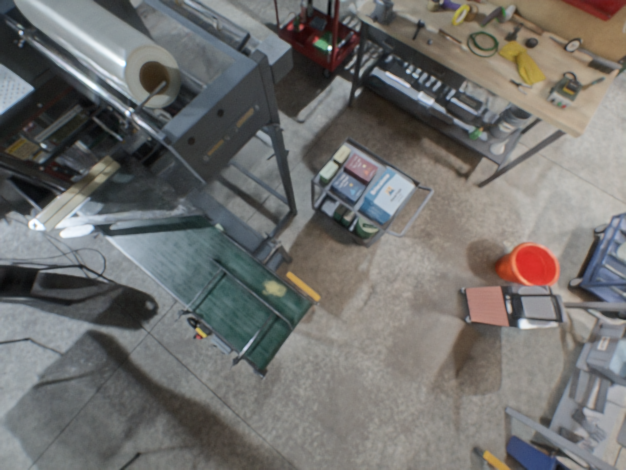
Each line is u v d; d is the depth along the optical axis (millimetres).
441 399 1907
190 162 806
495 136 2260
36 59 1003
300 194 2339
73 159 1448
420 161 2445
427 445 1828
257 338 1263
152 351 1974
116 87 776
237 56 794
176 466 1779
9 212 2263
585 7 1472
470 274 2160
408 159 2449
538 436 1850
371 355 1983
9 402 1872
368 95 2646
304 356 1976
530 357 1991
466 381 1941
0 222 2237
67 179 1392
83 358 1955
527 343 2019
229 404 1884
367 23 1796
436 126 2301
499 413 1887
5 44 918
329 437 1835
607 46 1586
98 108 1226
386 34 1764
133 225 1412
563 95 1491
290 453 1807
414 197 2344
